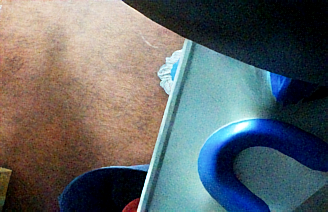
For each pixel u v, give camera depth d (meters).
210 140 0.196
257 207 0.184
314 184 0.187
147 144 1.165
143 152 1.166
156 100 1.167
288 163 0.191
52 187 1.243
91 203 1.059
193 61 0.221
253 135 0.185
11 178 1.289
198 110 0.218
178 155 0.220
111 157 1.194
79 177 0.941
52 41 1.283
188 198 0.216
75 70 1.250
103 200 1.124
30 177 1.269
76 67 1.250
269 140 0.185
